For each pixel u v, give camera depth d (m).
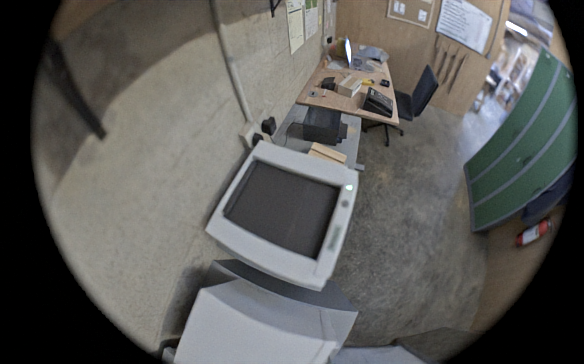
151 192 0.222
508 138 0.607
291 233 0.365
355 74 1.276
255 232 0.364
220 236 0.324
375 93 0.983
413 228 1.004
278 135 0.844
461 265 0.568
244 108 0.511
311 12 0.894
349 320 0.258
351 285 0.761
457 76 1.533
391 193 1.270
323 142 0.780
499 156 0.707
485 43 0.960
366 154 1.588
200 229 0.381
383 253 0.910
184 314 0.178
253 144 0.561
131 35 0.124
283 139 0.824
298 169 0.470
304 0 0.739
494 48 0.898
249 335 0.118
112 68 0.110
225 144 0.476
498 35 0.727
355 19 1.704
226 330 0.116
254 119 0.573
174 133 0.282
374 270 0.822
